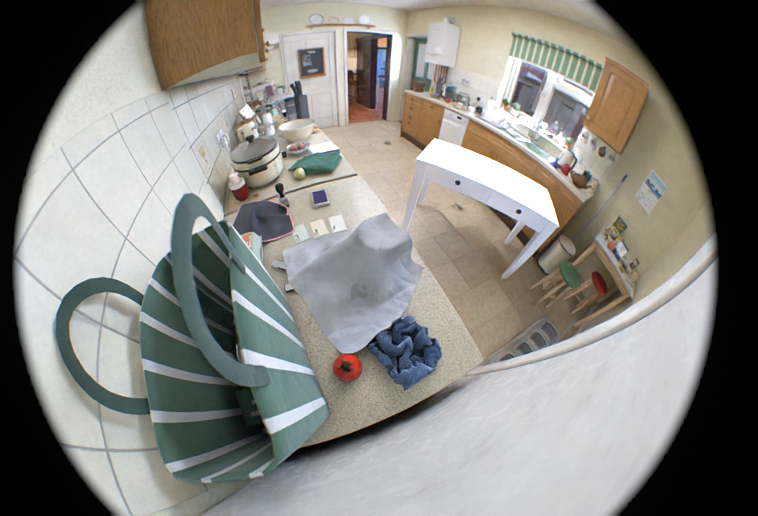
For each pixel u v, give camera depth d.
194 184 0.445
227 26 0.173
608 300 1.083
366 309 0.472
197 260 0.275
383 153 2.730
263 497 0.131
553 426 0.085
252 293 0.234
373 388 0.377
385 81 3.004
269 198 0.714
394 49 2.310
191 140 0.423
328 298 0.475
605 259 0.881
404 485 0.121
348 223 0.627
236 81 1.137
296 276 0.495
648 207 0.492
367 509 0.095
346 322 0.454
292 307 0.472
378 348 0.412
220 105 0.715
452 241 1.794
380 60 6.837
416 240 1.785
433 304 0.483
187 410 0.163
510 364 0.333
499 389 0.248
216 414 0.219
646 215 0.539
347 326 0.449
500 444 0.115
